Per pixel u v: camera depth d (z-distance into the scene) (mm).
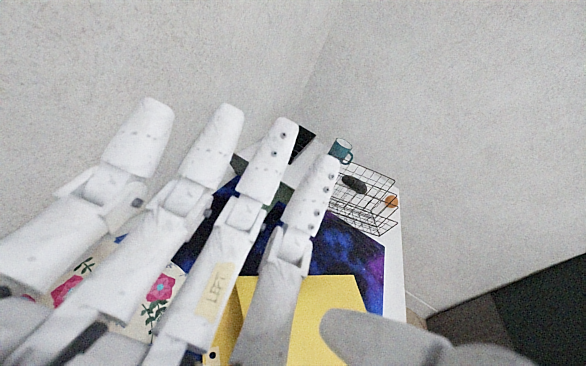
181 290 54
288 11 527
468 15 708
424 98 861
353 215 715
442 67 795
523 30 677
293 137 79
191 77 371
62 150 257
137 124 64
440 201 1028
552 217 881
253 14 421
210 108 467
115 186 62
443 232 1095
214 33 362
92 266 339
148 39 274
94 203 62
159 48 293
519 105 762
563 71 684
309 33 716
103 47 237
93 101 258
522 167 842
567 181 808
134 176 66
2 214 240
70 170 279
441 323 1296
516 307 998
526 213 910
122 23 240
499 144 836
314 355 342
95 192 61
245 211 74
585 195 807
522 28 676
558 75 693
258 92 627
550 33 659
